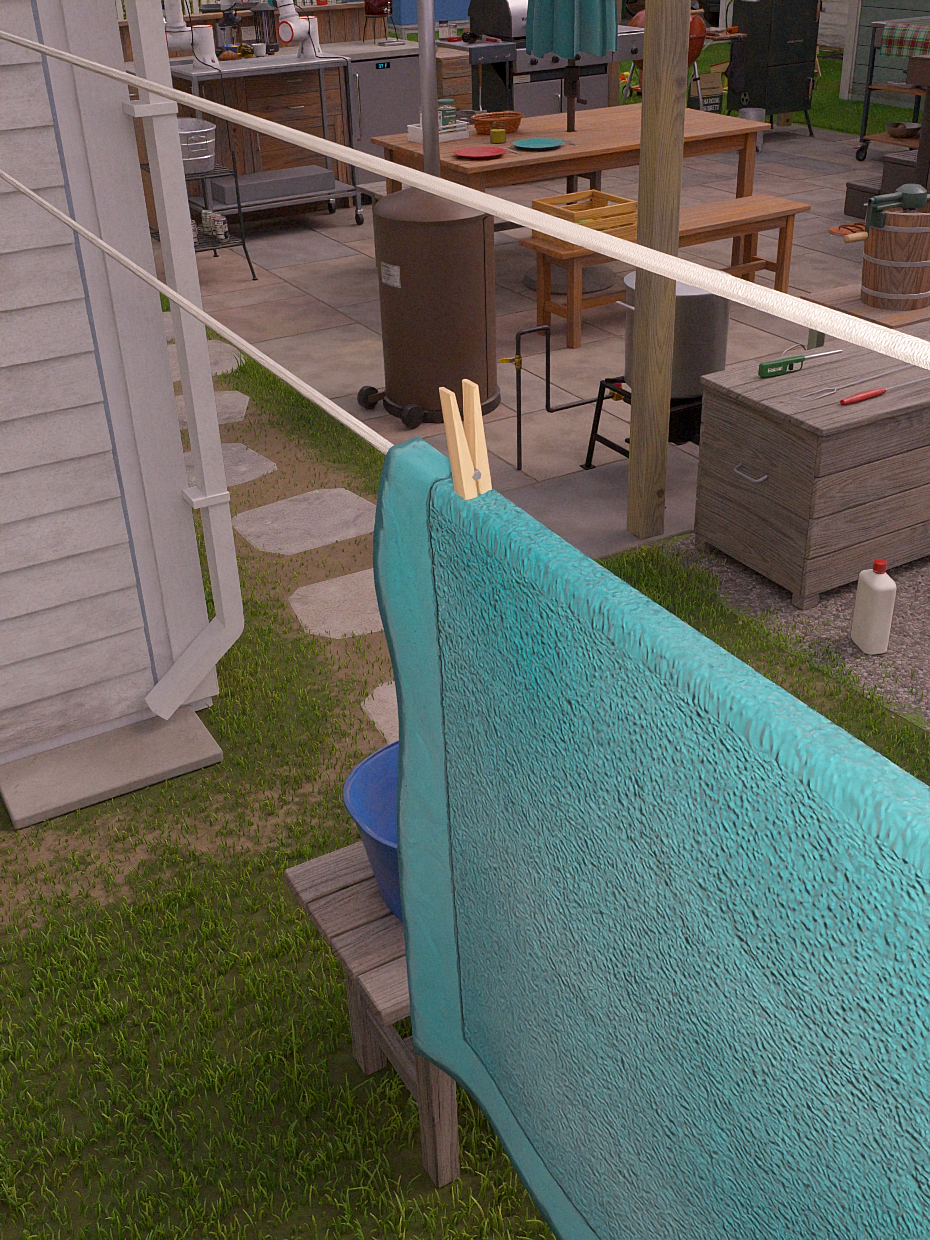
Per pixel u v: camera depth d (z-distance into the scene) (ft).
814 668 11.207
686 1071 1.555
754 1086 1.429
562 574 1.509
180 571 10.207
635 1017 1.632
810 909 1.241
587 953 1.701
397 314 16.010
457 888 2.071
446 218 15.267
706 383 12.299
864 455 11.560
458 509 1.681
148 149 8.674
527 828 1.757
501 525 1.613
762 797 1.265
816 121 34.393
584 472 15.000
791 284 21.468
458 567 1.724
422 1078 6.551
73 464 9.449
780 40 31.370
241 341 2.356
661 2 10.935
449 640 1.825
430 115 15.280
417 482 1.769
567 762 1.602
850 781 1.154
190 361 9.248
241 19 26.615
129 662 10.357
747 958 1.363
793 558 11.963
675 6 10.980
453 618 1.791
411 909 2.229
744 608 12.150
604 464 15.207
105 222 8.793
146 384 9.420
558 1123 1.943
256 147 25.897
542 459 15.374
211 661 10.411
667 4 10.940
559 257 18.099
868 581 11.136
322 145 1.807
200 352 9.257
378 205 15.723
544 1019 1.881
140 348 9.285
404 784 2.109
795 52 31.741
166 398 9.542
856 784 1.149
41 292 8.805
